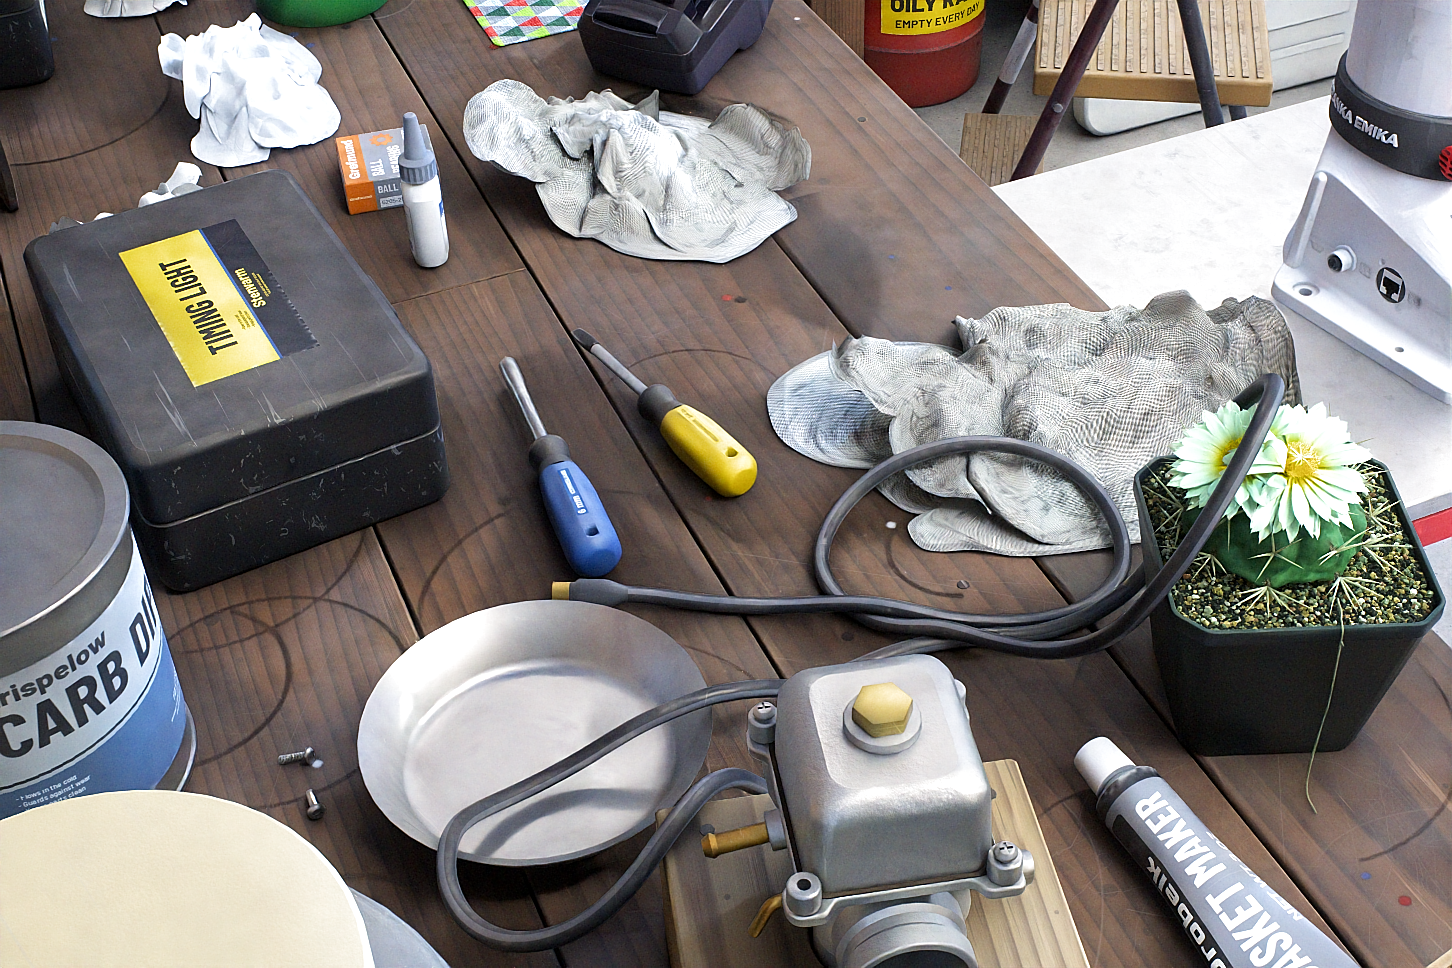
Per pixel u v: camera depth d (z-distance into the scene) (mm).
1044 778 836
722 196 1192
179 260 1007
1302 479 770
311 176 1228
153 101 1307
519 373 1039
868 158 1222
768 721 657
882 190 1194
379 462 949
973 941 682
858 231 1160
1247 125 1426
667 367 1065
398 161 1107
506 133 1180
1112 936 773
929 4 3004
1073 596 920
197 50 1263
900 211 1175
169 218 1038
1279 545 777
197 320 966
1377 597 786
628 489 989
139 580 792
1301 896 785
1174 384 969
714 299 1112
